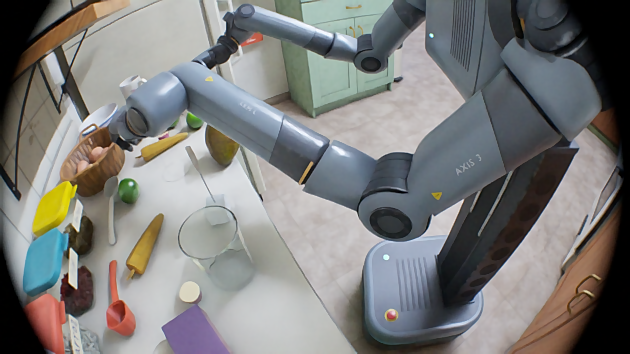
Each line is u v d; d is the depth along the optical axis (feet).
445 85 7.993
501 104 0.631
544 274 3.387
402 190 0.972
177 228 1.400
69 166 1.726
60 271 0.838
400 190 0.975
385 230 1.081
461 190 0.834
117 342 0.924
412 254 3.354
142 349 0.915
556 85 0.452
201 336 0.893
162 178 1.707
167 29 2.731
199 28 2.938
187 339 0.882
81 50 2.227
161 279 1.181
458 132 0.771
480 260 2.059
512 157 0.668
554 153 1.169
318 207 5.137
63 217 1.071
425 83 8.128
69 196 1.183
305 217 5.009
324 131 6.733
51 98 1.921
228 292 1.125
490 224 1.917
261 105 1.161
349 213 4.965
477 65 0.924
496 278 3.618
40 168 1.533
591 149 5.264
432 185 0.876
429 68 8.952
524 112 0.573
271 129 1.124
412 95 7.624
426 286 3.015
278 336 0.973
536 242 3.860
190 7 2.704
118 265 1.242
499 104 0.637
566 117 0.471
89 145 1.919
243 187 1.566
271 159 1.225
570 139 0.524
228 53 2.210
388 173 1.050
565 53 0.394
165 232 1.386
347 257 4.356
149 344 0.936
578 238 3.250
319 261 4.362
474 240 2.211
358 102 7.543
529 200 1.471
